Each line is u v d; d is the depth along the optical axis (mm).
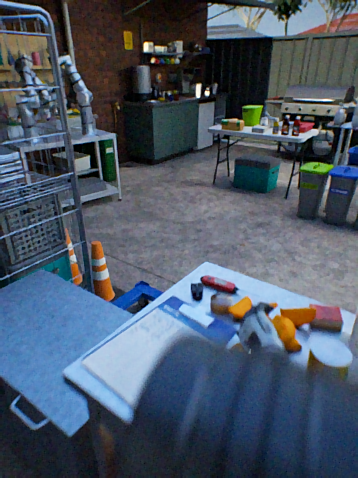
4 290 1563
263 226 3577
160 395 143
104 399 730
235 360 156
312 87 5298
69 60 3661
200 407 139
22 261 1837
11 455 1541
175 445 132
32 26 4113
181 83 6202
